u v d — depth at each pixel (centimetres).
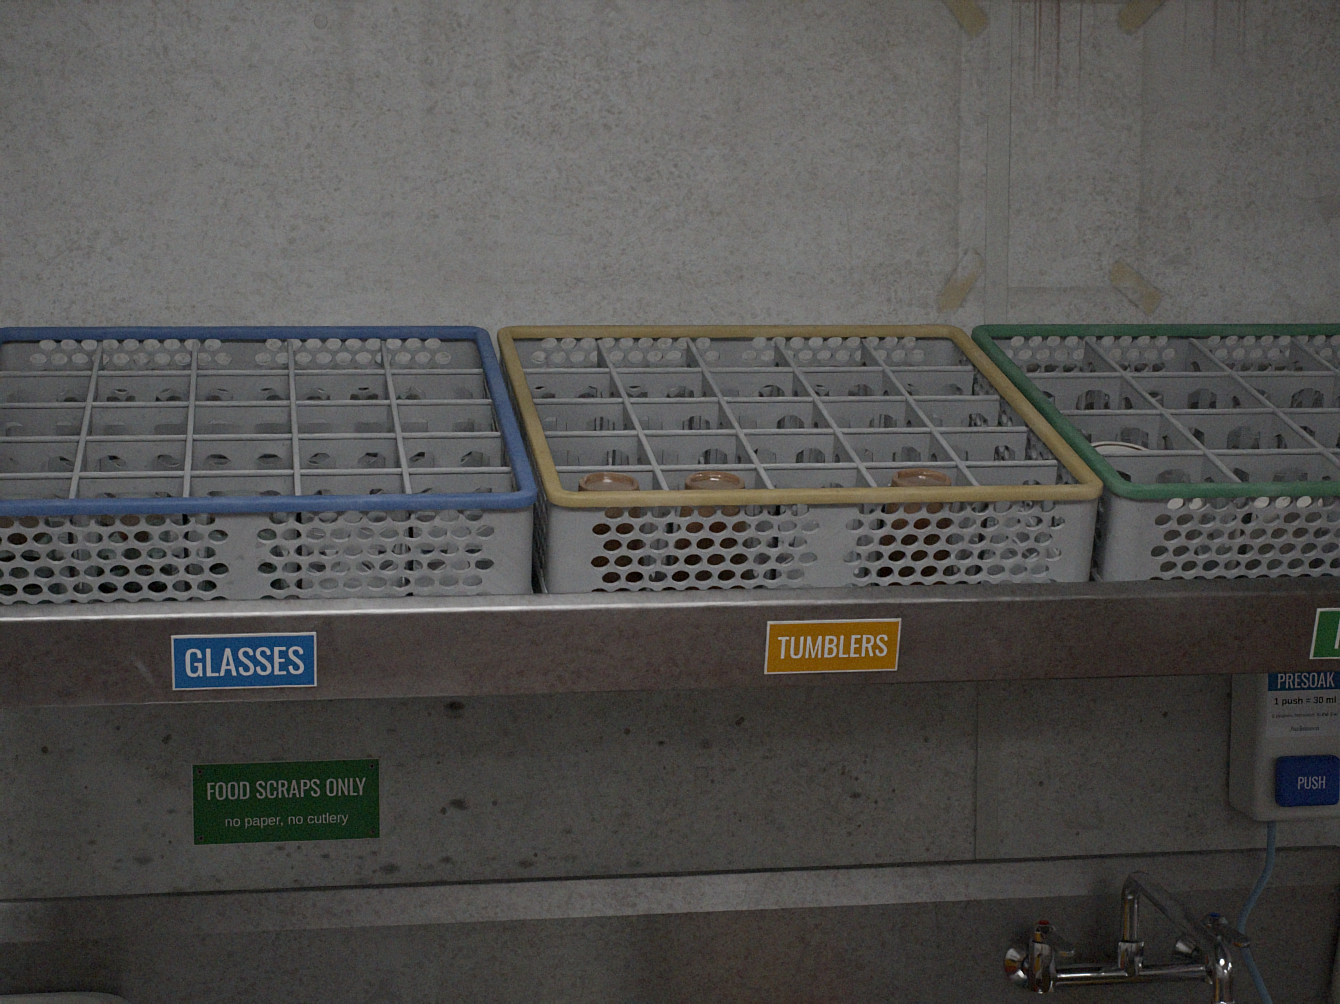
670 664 212.0
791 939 270.6
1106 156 269.6
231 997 260.6
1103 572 221.6
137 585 215.6
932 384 252.0
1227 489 218.0
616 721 267.0
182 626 203.3
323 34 253.8
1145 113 269.8
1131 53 268.8
